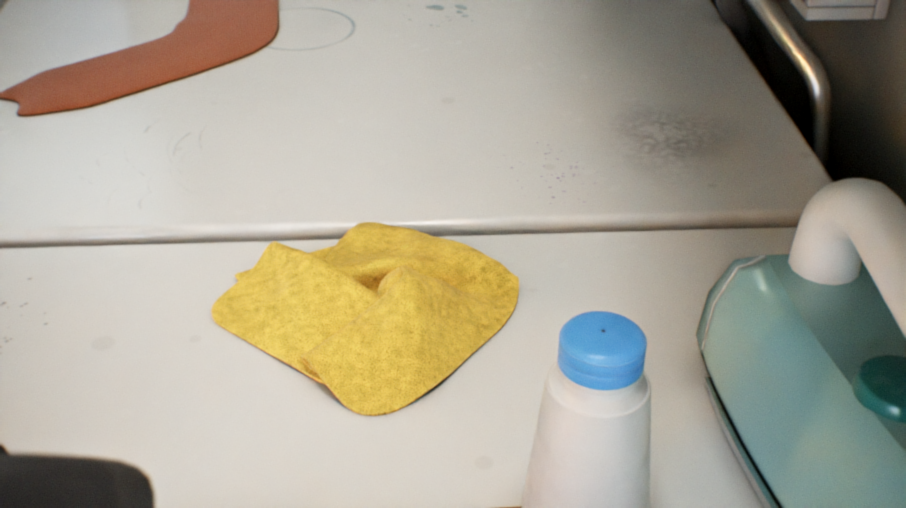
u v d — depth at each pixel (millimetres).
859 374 520
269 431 604
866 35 993
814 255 588
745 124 910
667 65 1004
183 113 914
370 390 625
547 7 1115
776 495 555
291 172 836
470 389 635
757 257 616
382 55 1014
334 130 893
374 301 675
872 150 988
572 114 921
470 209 796
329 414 616
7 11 1090
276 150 864
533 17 1093
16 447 592
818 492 519
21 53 1008
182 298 703
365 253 731
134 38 1039
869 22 986
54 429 603
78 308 693
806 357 549
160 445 594
